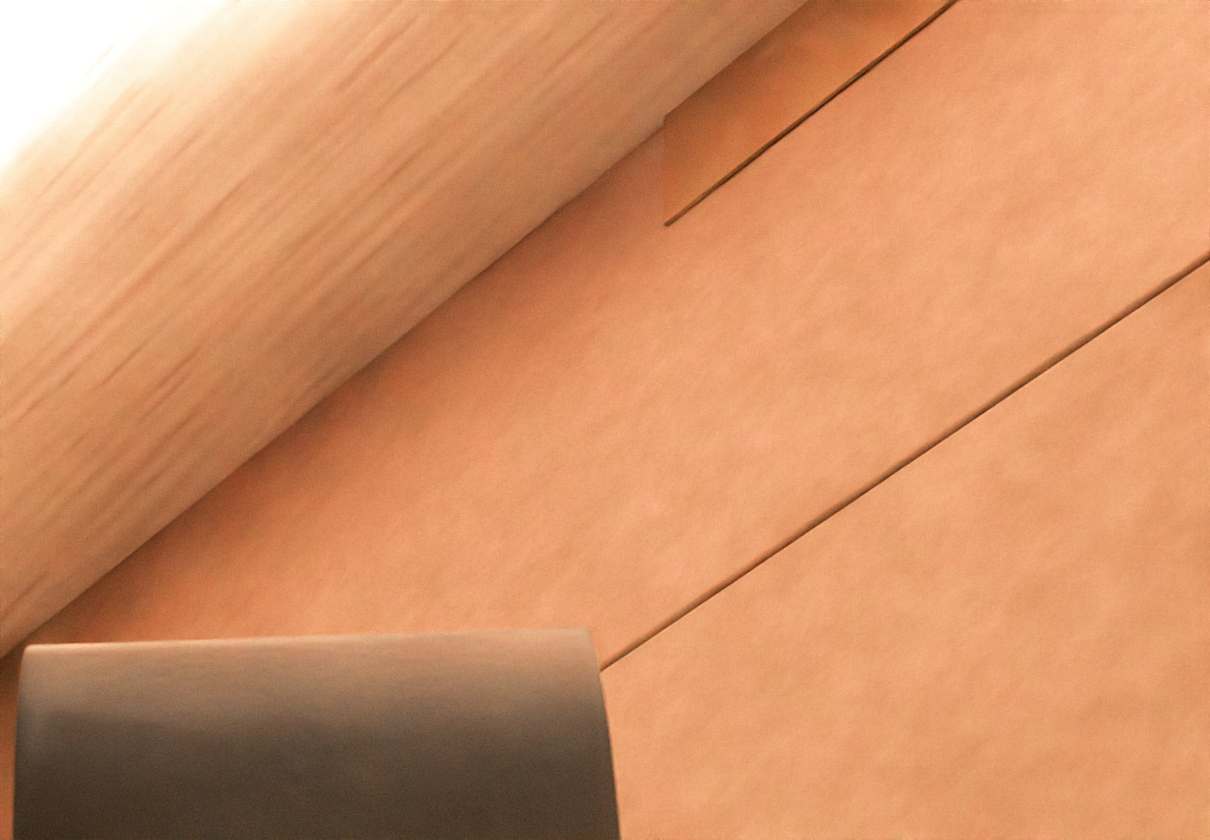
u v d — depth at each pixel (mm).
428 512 344
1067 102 285
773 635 267
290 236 378
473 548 328
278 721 92
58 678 95
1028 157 284
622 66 355
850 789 243
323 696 93
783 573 272
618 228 351
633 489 307
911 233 294
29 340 394
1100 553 236
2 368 398
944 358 274
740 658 269
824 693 255
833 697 253
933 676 243
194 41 362
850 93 324
